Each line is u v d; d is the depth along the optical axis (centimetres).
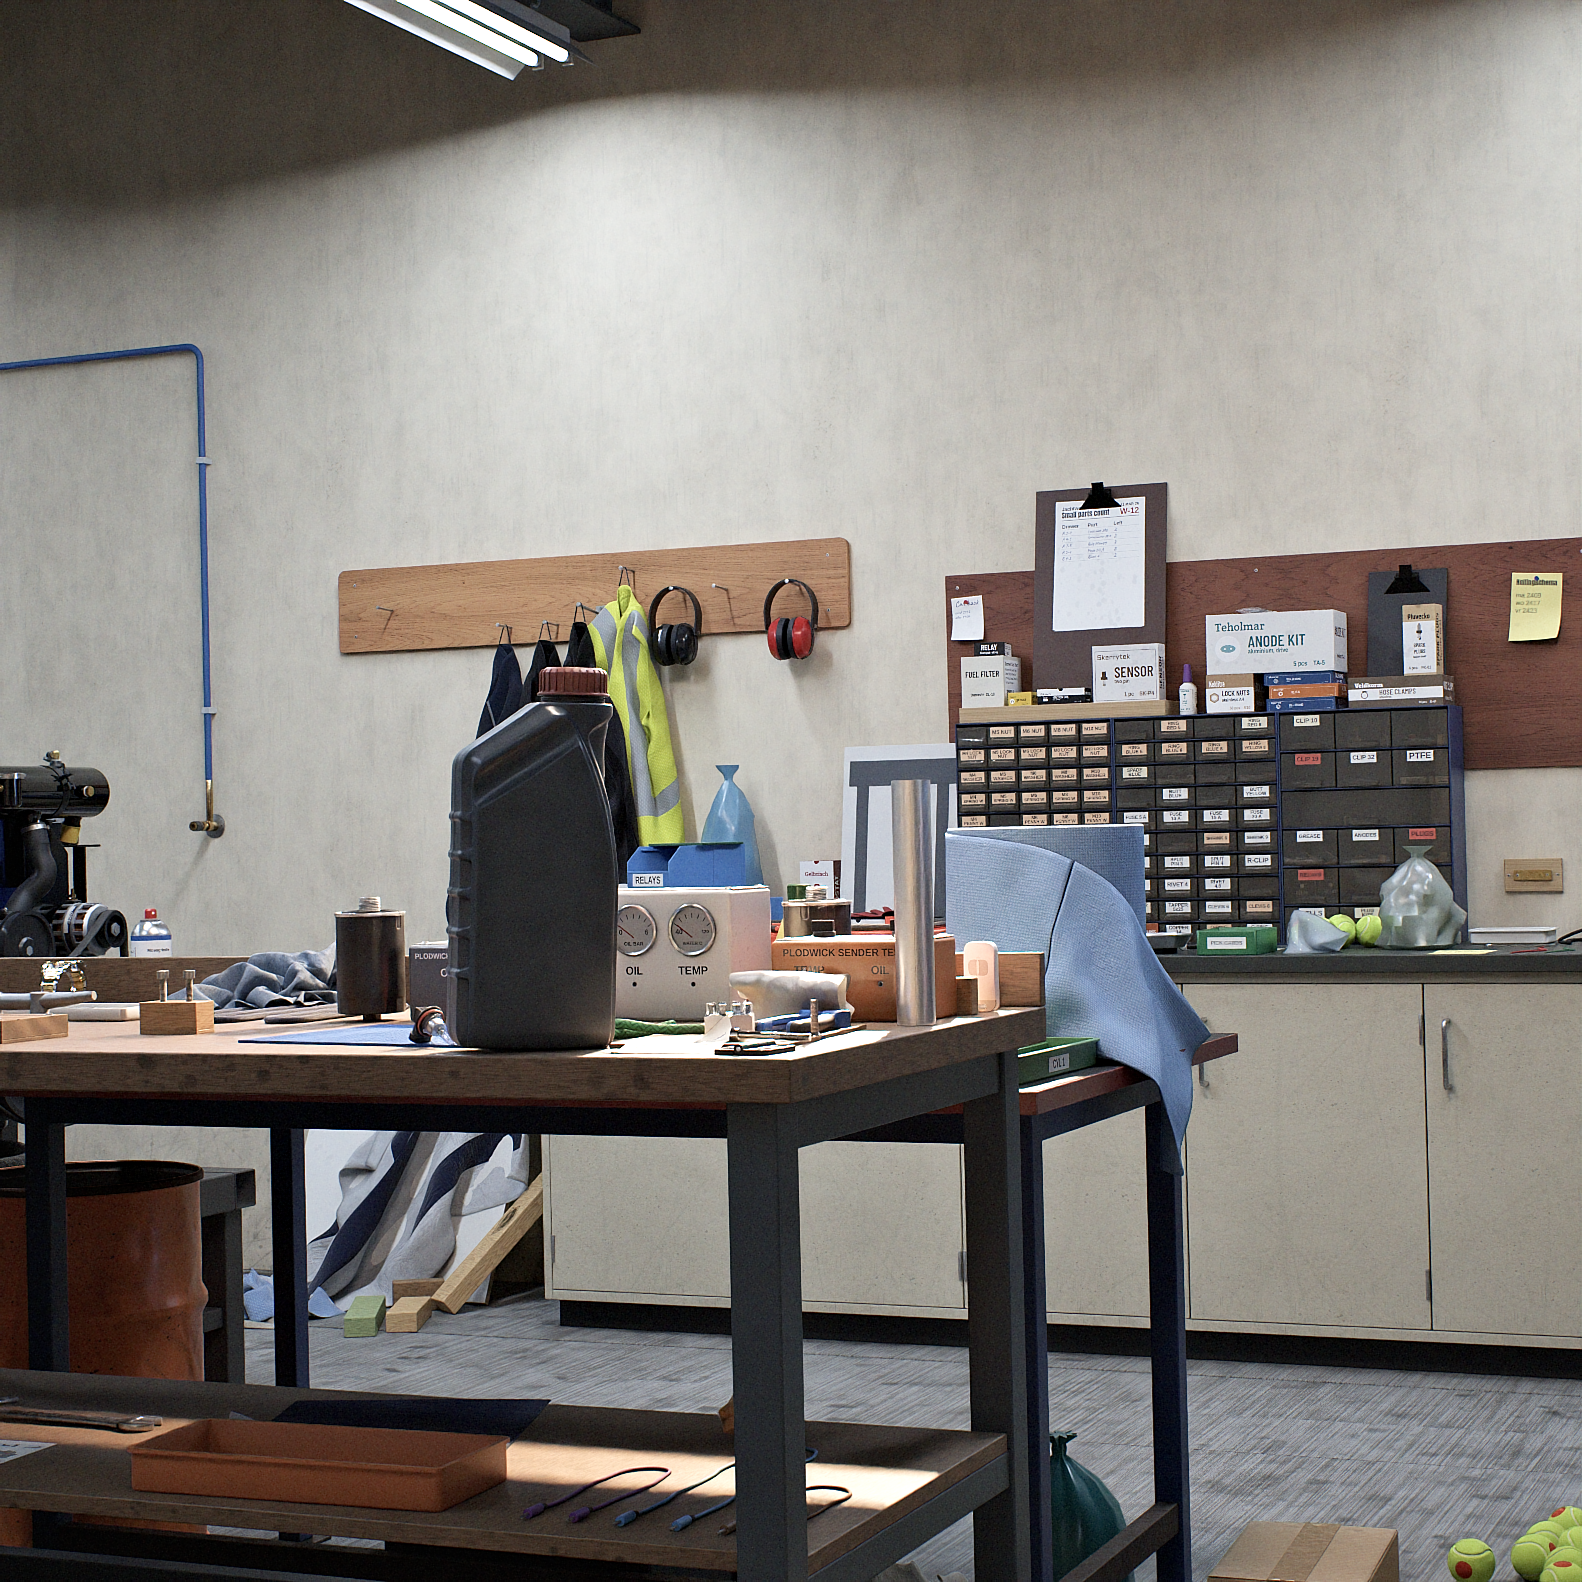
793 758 683.5
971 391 665.9
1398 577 624.9
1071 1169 594.1
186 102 752.9
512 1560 376.7
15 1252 433.2
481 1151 694.7
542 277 710.7
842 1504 281.9
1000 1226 314.2
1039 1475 338.6
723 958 305.9
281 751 740.6
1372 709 613.9
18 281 774.3
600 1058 261.4
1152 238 648.8
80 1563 363.4
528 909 268.4
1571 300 612.1
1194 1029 383.8
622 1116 360.9
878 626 674.9
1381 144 628.3
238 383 746.2
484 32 651.1
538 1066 263.9
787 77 684.6
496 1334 638.1
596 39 704.1
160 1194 440.0
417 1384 581.7
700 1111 356.6
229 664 747.0
